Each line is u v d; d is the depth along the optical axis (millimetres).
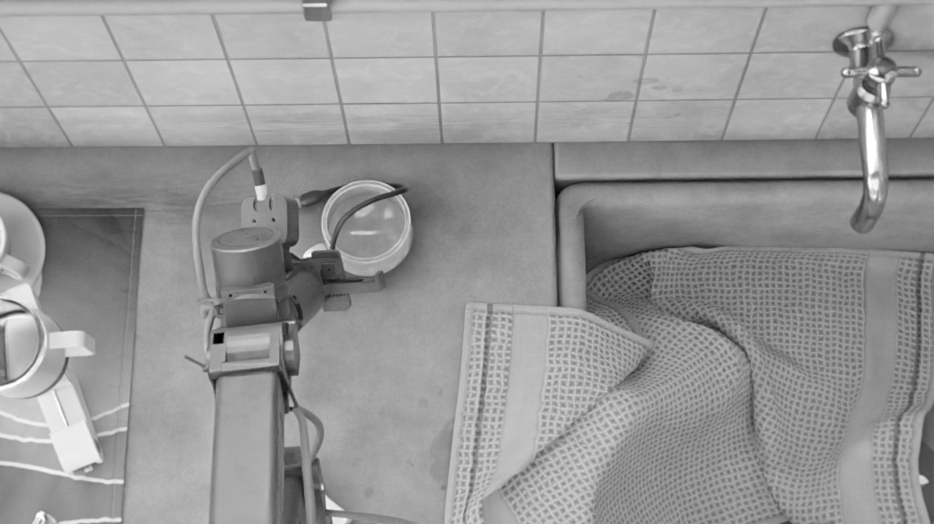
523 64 1491
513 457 1522
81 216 1641
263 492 1171
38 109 1582
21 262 1569
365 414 1560
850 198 1636
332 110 1585
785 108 1584
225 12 1349
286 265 1428
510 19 1407
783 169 1645
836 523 1636
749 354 1688
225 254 1331
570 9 1347
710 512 1684
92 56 1474
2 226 1569
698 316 1722
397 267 1615
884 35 1425
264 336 1297
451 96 1556
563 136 1647
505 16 1402
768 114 1598
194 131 1633
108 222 1638
